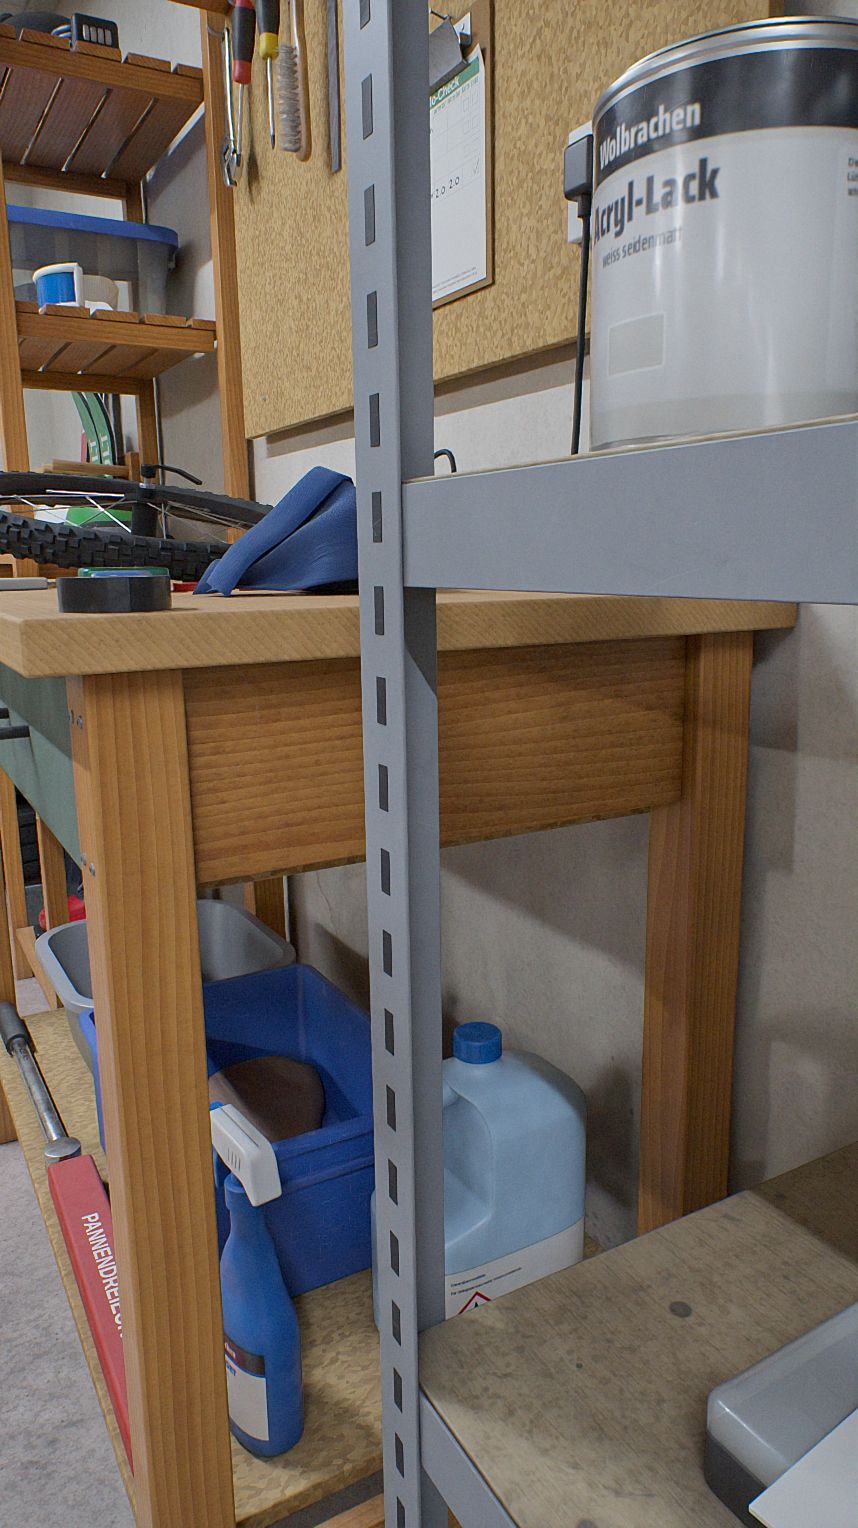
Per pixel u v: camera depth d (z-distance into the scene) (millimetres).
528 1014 1179
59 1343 1204
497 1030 902
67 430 3074
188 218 1905
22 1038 1465
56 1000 1729
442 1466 471
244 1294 795
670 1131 860
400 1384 496
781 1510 369
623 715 760
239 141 1459
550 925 1119
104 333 1628
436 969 492
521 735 716
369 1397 864
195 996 609
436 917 487
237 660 564
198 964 607
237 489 1737
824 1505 371
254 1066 1273
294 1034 1359
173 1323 638
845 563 228
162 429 2204
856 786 752
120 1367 856
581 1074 1099
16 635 518
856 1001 773
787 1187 634
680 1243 584
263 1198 770
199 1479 667
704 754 785
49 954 1450
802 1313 529
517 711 711
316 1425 837
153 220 2095
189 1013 609
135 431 2398
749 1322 524
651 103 311
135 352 1882
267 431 1585
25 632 508
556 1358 502
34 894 2801
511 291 994
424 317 433
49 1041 1512
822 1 705
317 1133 955
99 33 1578
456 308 1082
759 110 295
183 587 898
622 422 337
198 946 605
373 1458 809
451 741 688
